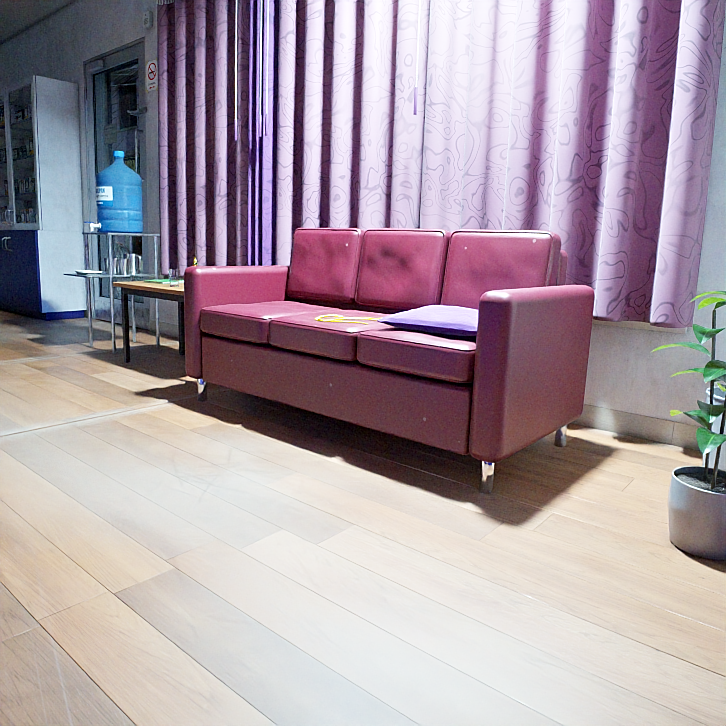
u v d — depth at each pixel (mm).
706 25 1781
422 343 1720
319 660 978
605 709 882
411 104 2531
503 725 849
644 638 1054
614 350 2262
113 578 1193
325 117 2929
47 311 4826
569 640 1046
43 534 1356
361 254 2488
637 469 1906
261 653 990
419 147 2604
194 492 1626
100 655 964
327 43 2863
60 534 1360
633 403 2240
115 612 1082
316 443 2066
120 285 3165
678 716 867
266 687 912
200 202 3557
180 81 3546
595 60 2076
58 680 902
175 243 3892
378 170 2725
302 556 1311
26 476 1682
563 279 2052
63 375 2937
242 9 3117
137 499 1566
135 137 4171
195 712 854
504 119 2350
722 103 1923
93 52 4515
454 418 1695
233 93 3354
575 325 1900
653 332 2162
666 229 1933
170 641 1009
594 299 2009
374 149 2688
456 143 2495
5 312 5284
